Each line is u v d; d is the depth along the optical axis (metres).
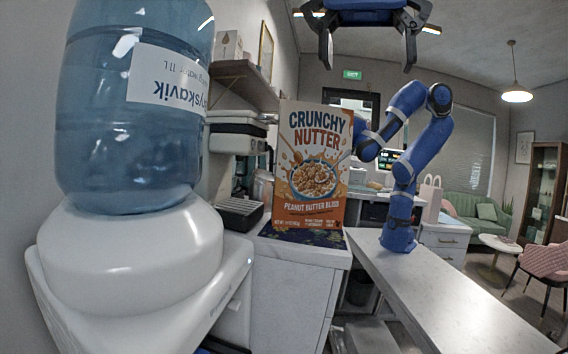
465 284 0.463
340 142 0.503
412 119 2.812
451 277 0.521
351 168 1.297
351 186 1.234
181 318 0.166
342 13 0.197
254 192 0.634
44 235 0.134
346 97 3.049
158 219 0.199
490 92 2.238
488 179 2.499
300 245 0.429
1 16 0.093
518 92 1.135
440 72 2.530
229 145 0.440
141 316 0.151
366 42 2.424
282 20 1.772
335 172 0.512
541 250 0.719
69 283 0.120
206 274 0.224
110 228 0.161
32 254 0.161
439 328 0.324
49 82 0.203
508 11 0.800
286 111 0.489
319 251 0.405
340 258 0.389
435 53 2.087
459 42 1.619
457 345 0.259
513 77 1.587
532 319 0.658
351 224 1.318
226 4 0.745
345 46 2.676
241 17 0.911
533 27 0.736
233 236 0.373
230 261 0.288
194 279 0.203
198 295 0.204
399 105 0.703
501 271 1.442
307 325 0.422
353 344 0.802
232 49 0.630
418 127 2.809
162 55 0.170
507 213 1.980
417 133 2.816
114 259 0.145
